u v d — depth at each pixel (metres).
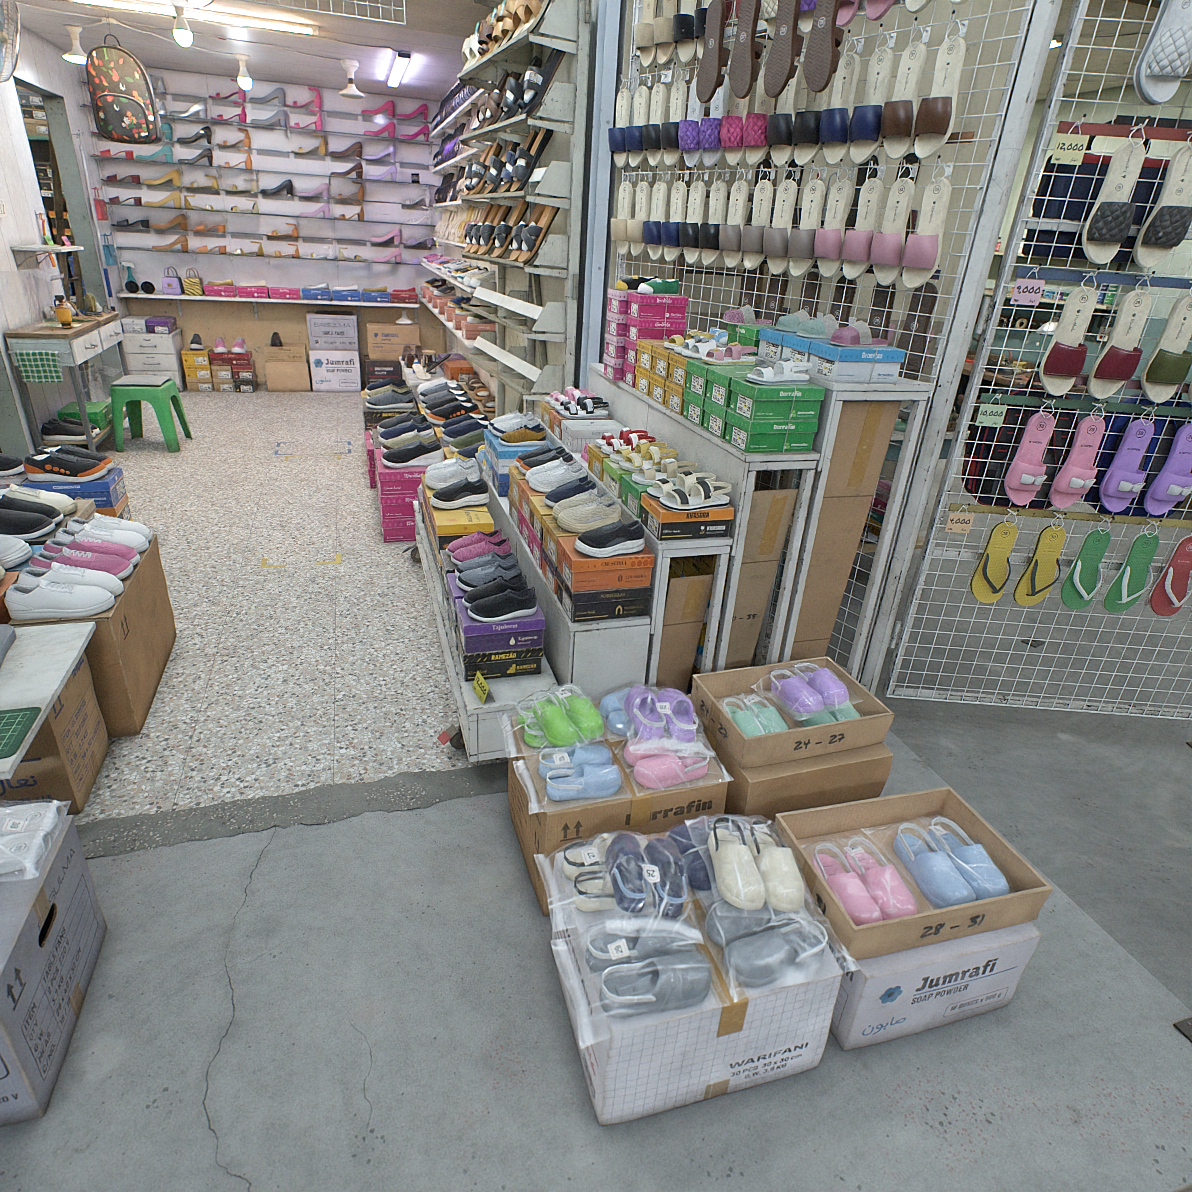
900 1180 1.254
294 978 1.517
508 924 1.667
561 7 2.631
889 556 2.215
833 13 1.813
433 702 2.422
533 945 1.622
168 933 1.593
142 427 4.923
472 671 2.032
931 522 2.148
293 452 4.861
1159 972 1.660
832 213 2.080
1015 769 2.294
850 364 1.862
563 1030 1.453
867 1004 1.394
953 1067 1.435
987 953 1.434
